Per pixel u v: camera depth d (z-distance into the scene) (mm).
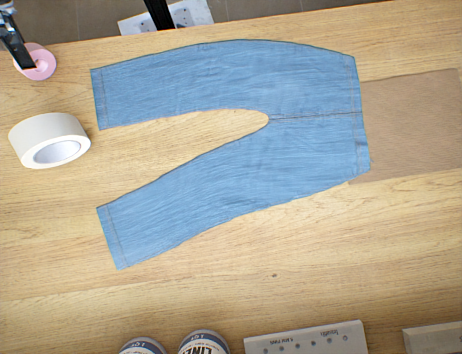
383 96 521
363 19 539
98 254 498
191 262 496
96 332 485
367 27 538
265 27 538
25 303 490
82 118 522
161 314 488
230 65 528
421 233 500
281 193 505
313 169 509
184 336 484
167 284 493
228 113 522
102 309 489
